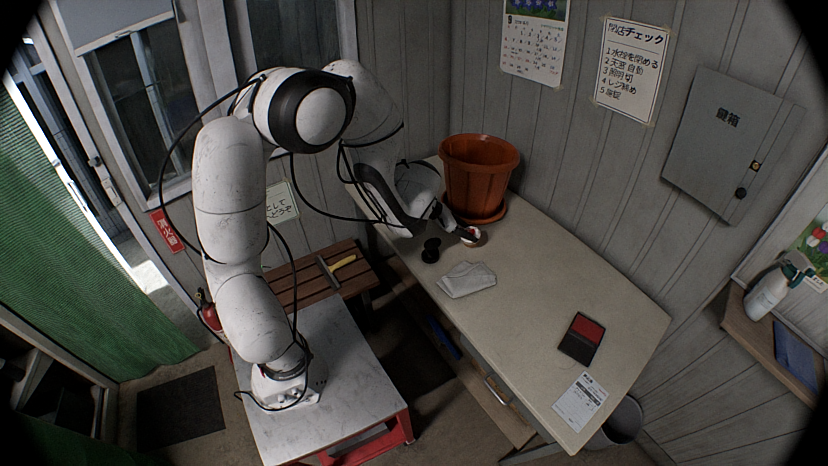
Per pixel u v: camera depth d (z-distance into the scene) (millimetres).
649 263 760
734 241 462
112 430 819
